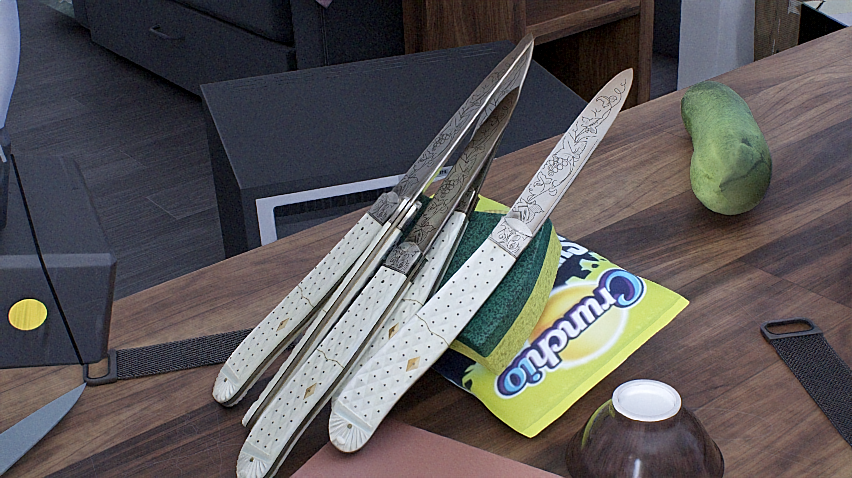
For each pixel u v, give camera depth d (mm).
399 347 476
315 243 665
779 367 530
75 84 3277
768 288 594
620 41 2450
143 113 3040
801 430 488
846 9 2001
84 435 512
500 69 537
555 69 2643
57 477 486
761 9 2287
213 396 533
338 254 526
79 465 493
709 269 614
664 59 3206
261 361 520
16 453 491
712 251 632
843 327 557
